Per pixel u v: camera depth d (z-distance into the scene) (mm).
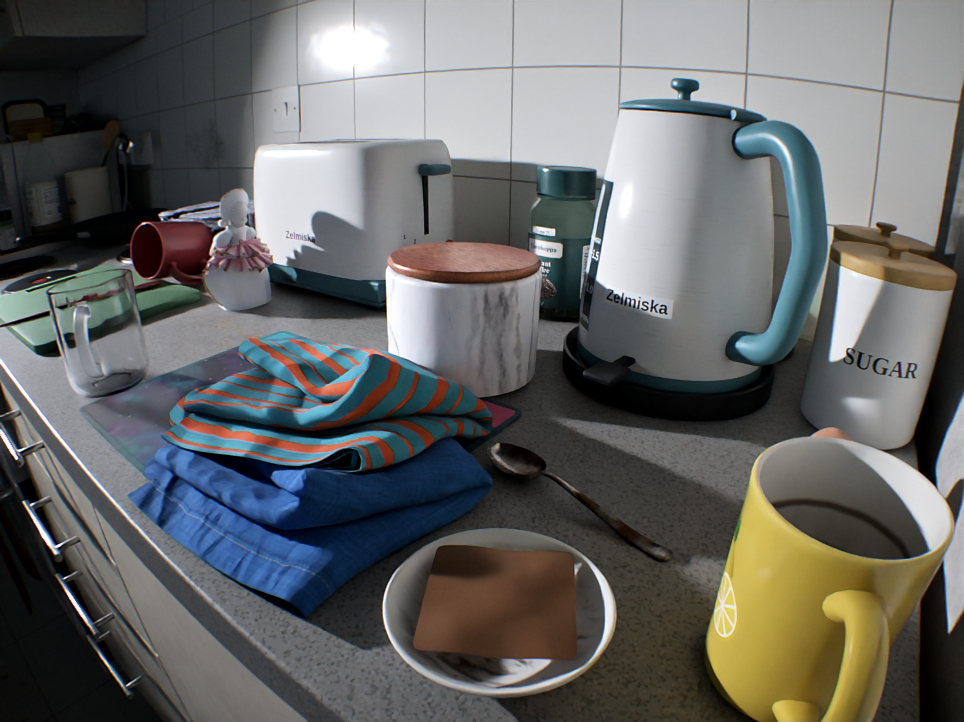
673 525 319
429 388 358
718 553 295
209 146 1161
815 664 171
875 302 352
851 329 373
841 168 524
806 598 167
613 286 440
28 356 531
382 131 866
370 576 281
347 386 359
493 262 453
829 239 556
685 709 206
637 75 619
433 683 223
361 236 634
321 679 221
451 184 701
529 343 470
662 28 582
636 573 284
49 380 477
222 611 251
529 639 216
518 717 207
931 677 228
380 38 809
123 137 1206
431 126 811
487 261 455
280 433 350
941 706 205
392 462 310
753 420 432
